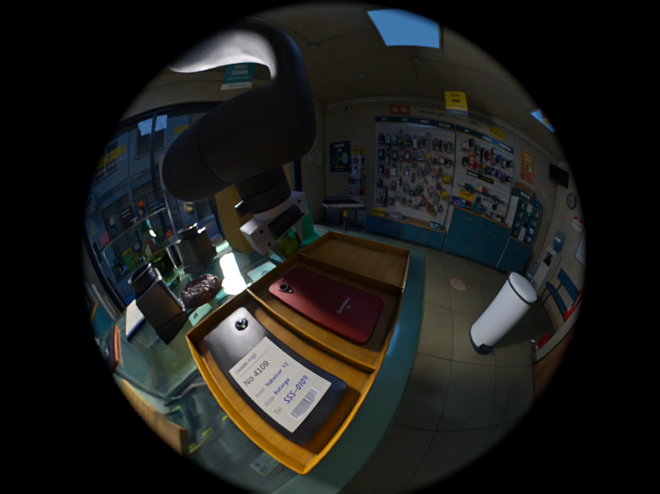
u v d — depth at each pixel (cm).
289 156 8.4
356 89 133.9
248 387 7.6
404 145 185.9
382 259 27.6
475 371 48.7
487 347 56.2
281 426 5.0
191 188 6.5
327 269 24.4
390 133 186.0
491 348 56.7
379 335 14.2
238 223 26.6
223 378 8.1
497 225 126.0
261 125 5.3
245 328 13.3
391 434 31.9
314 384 8.9
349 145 236.8
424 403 45.5
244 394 6.9
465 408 26.8
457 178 162.4
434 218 220.1
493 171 107.2
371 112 178.0
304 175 246.2
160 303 8.8
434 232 202.3
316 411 6.7
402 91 113.9
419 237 221.5
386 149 201.3
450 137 132.1
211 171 6.4
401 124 166.5
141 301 5.7
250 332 13.0
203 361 8.7
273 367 9.9
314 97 162.7
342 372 10.7
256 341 12.2
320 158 266.8
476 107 60.7
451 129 122.4
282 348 11.9
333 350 11.4
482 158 109.5
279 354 11.2
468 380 45.6
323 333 14.7
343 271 22.7
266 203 16.6
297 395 7.8
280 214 20.6
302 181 250.0
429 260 191.4
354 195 258.8
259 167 8.4
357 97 162.0
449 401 38.8
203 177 6.4
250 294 17.7
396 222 233.2
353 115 196.3
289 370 9.9
